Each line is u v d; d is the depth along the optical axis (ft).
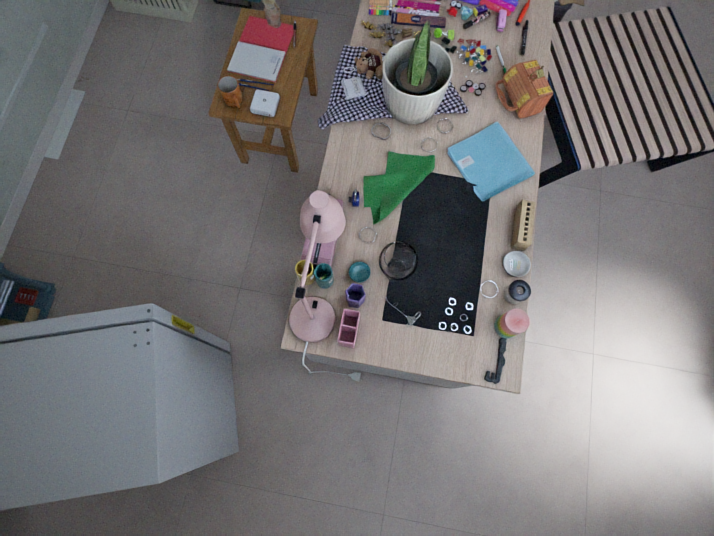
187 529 6.171
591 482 6.346
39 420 3.882
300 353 6.816
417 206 4.799
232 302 7.024
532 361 6.795
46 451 3.815
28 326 4.101
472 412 6.595
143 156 7.703
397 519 6.212
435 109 4.912
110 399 3.931
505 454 6.442
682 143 6.132
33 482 3.750
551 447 6.469
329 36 8.386
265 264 7.192
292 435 6.501
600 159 6.063
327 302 4.469
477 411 6.599
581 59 6.592
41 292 6.920
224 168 7.647
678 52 6.541
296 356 6.804
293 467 6.387
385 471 6.376
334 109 5.111
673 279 7.146
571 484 6.338
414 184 4.823
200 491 6.299
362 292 4.361
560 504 6.269
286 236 7.321
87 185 7.554
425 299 4.529
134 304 7.011
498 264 4.634
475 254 4.654
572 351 6.837
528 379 6.724
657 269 7.190
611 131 6.201
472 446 6.469
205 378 5.383
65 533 6.153
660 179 7.617
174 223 7.376
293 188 7.551
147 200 7.484
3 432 3.855
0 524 6.180
